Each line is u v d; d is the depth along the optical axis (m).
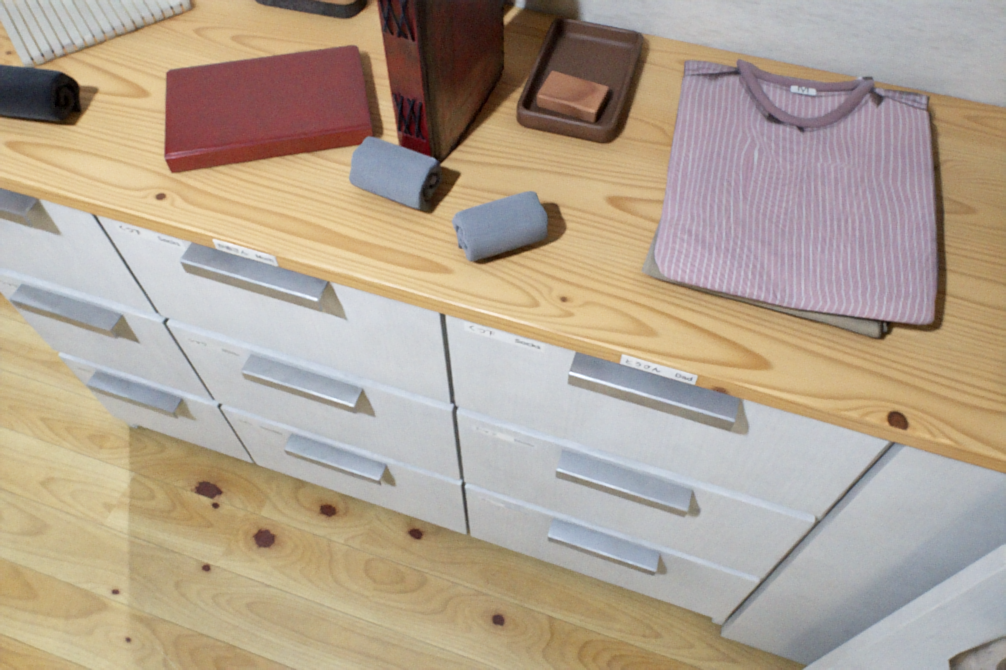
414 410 1.035
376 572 1.433
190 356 1.139
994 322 0.754
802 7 0.895
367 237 0.814
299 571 1.435
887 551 0.914
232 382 1.167
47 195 0.862
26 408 1.613
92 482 1.528
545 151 0.877
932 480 0.765
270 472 1.537
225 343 1.060
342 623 1.387
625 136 0.888
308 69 0.913
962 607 0.706
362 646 1.366
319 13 1.002
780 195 0.786
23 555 1.454
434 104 0.799
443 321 0.843
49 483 1.527
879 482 0.799
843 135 0.831
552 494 1.112
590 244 0.807
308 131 0.861
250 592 1.416
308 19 1.000
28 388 1.638
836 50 0.923
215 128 0.863
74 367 1.350
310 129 0.862
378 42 0.976
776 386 0.719
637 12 0.966
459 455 1.127
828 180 0.797
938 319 0.756
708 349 0.740
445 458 1.134
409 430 1.095
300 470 1.403
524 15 1.002
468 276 0.787
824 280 0.728
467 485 1.202
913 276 0.721
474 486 1.202
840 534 0.918
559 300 0.771
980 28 0.850
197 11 1.010
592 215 0.827
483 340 0.833
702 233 0.750
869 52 0.912
